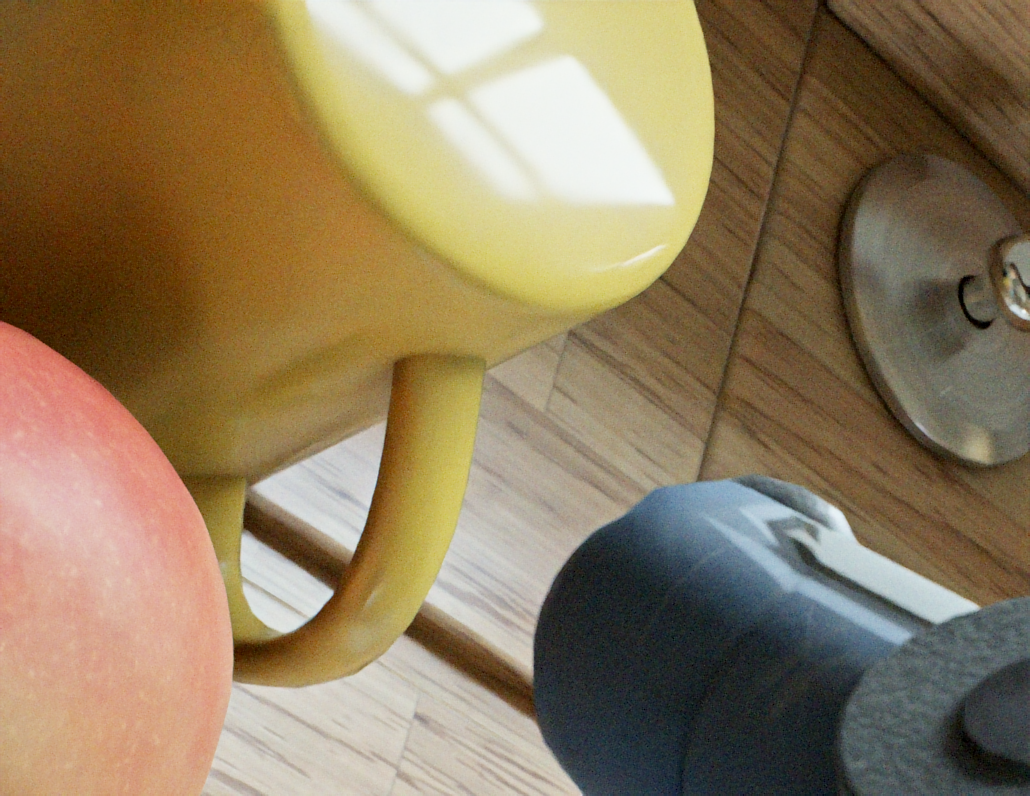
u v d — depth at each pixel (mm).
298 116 311
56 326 352
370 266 324
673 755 104
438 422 347
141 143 327
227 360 347
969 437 539
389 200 316
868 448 524
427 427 346
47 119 338
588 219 339
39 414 299
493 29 333
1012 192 578
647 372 481
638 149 349
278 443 371
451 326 335
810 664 101
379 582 352
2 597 286
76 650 293
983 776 93
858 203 530
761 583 105
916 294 533
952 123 565
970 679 97
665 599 106
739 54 518
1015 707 95
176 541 310
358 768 414
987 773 93
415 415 345
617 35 350
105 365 354
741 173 511
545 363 462
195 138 322
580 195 339
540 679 111
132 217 334
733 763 102
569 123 340
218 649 318
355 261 324
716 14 515
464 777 430
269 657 366
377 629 359
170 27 320
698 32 364
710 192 503
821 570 105
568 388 465
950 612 103
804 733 99
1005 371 550
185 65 319
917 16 537
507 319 335
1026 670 97
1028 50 540
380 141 315
